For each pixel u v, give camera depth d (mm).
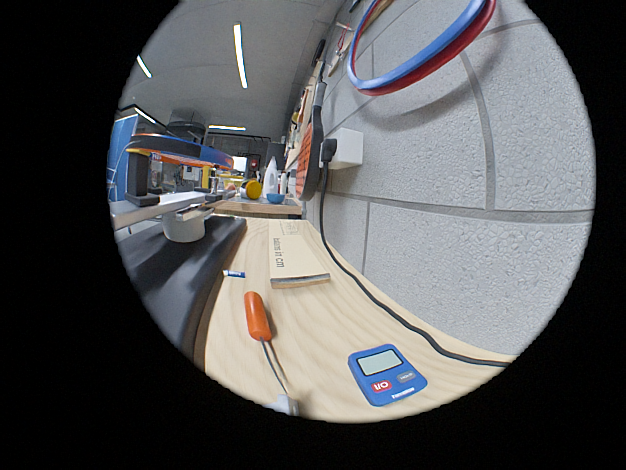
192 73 1162
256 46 1242
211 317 66
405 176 202
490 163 101
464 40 81
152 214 69
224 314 84
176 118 2353
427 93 169
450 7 94
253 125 4077
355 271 273
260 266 233
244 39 1046
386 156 242
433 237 151
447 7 98
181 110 2086
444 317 103
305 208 746
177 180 3656
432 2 118
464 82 119
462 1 68
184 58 737
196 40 603
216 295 108
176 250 116
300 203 908
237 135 4706
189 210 138
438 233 146
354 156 301
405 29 193
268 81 2089
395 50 224
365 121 309
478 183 112
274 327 100
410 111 198
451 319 94
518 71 55
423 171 175
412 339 93
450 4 90
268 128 4427
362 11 386
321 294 189
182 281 70
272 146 2769
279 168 2976
